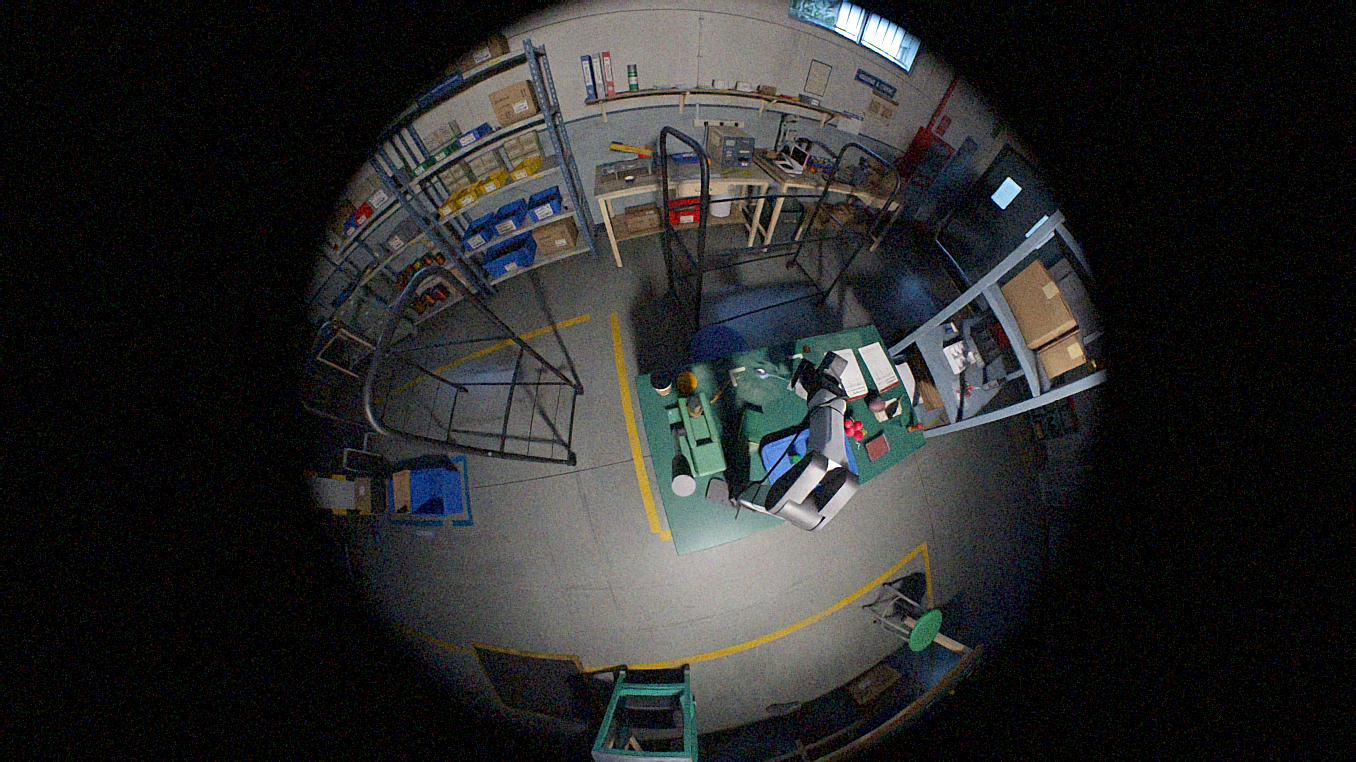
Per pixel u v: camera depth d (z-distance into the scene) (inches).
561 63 23.36
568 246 71.27
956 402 27.11
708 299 73.03
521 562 43.25
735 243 83.94
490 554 42.50
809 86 39.55
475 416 56.01
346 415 46.87
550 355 64.17
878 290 81.29
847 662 34.48
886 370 33.49
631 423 58.61
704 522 25.33
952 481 54.28
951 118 34.50
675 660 36.79
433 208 40.74
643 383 30.95
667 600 43.55
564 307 70.39
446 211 37.42
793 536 50.16
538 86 21.75
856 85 35.87
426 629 25.19
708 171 22.91
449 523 43.30
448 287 66.98
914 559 45.77
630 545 48.17
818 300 72.99
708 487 26.82
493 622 34.20
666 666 35.86
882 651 34.43
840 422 14.68
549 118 30.09
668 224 45.63
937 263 98.97
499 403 58.07
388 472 43.98
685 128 53.41
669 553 48.05
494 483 49.98
